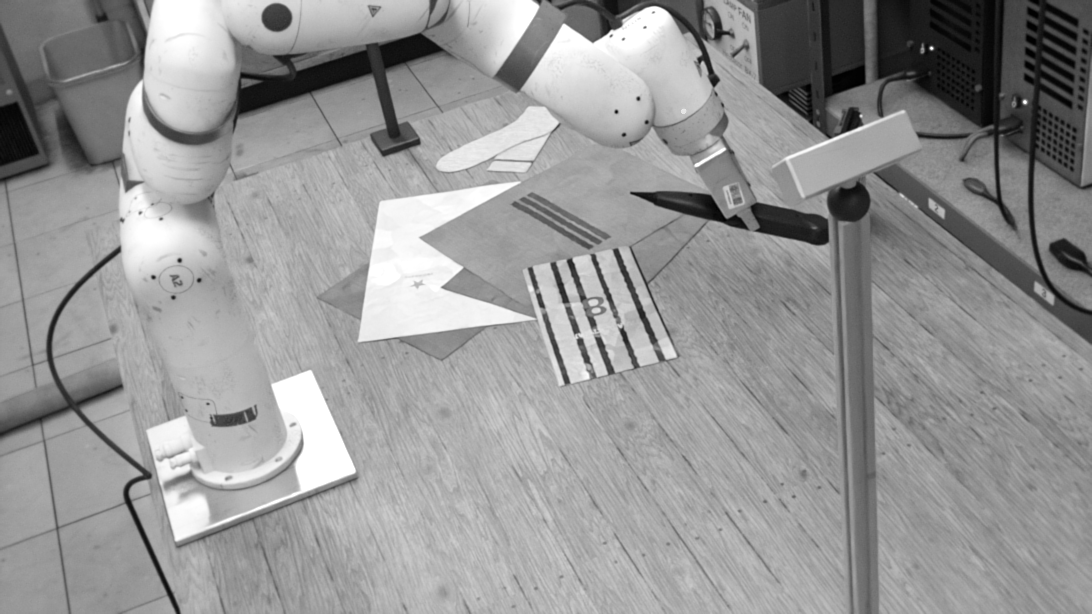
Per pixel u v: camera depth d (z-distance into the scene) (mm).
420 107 4051
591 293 1712
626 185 1896
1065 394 1454
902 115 891
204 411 1465
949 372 1507
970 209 1971
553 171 1953
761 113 2001
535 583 1353
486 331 1686
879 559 1314
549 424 1535
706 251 1751
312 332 1736
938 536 1326
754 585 1311
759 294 1665
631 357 1604
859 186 901
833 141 877
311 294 1803
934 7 2137
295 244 1905
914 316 1590
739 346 1593
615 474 1457
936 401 1474
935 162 2078
